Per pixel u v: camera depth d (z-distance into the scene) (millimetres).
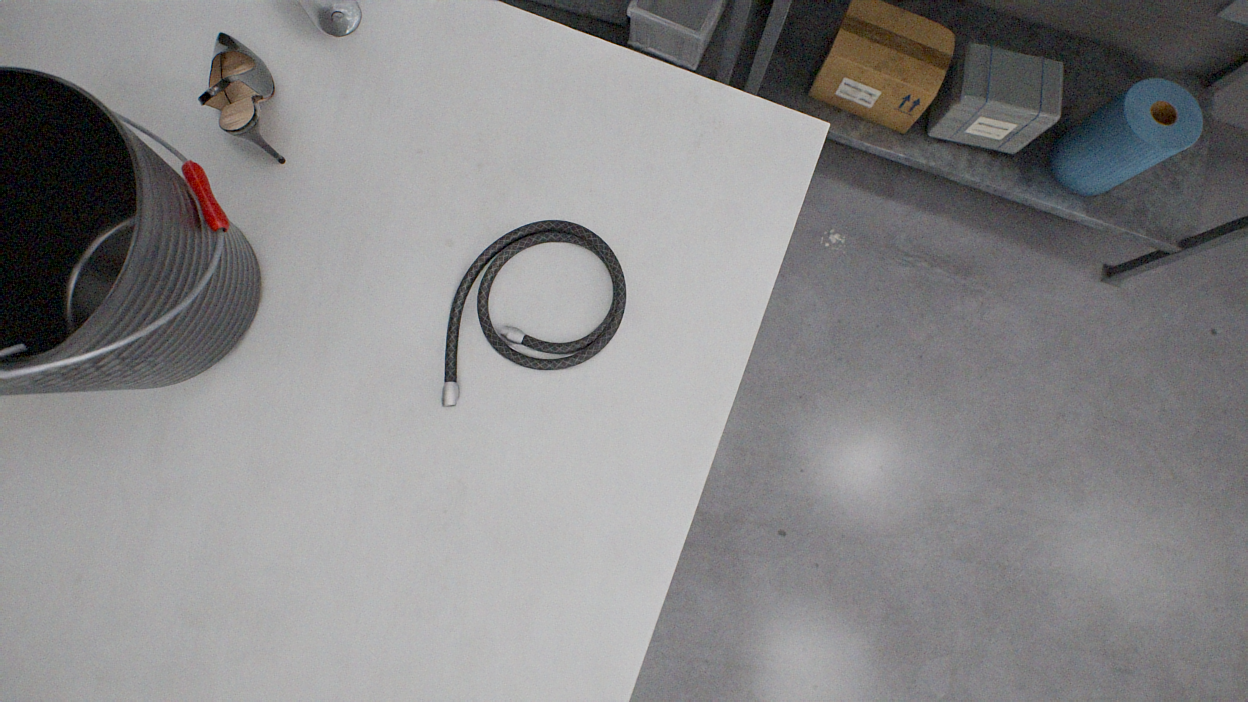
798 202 764
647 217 749
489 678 623
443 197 740
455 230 732
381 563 642
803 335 1481
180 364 612
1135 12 1373
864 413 1445
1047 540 1399
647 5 1342
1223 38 1362
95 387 559
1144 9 1360
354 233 724
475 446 675
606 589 648
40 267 654
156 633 616
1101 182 1298
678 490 676
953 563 1376
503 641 631
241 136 662
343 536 646
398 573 641
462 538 652
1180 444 1469
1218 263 1586
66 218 659
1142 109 1173
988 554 1385
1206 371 1515
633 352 709
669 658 1300
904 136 1372
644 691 1282
